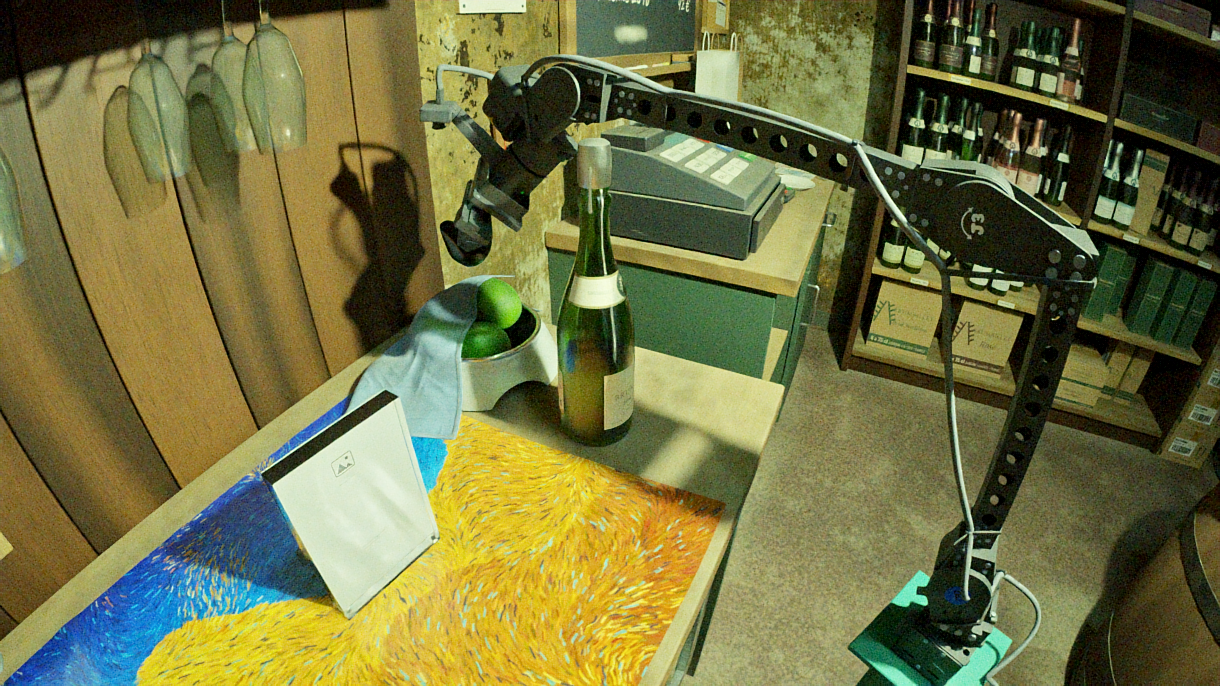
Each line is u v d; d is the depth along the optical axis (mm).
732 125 452
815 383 2291
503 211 618
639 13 1382
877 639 583
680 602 466
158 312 500
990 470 442
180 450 554
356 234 754
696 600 468
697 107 463
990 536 451
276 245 631
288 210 636
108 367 451
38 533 380
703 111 461
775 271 1071
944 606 487
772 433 2025
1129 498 1538
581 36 1159
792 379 2133
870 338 2301
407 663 406
